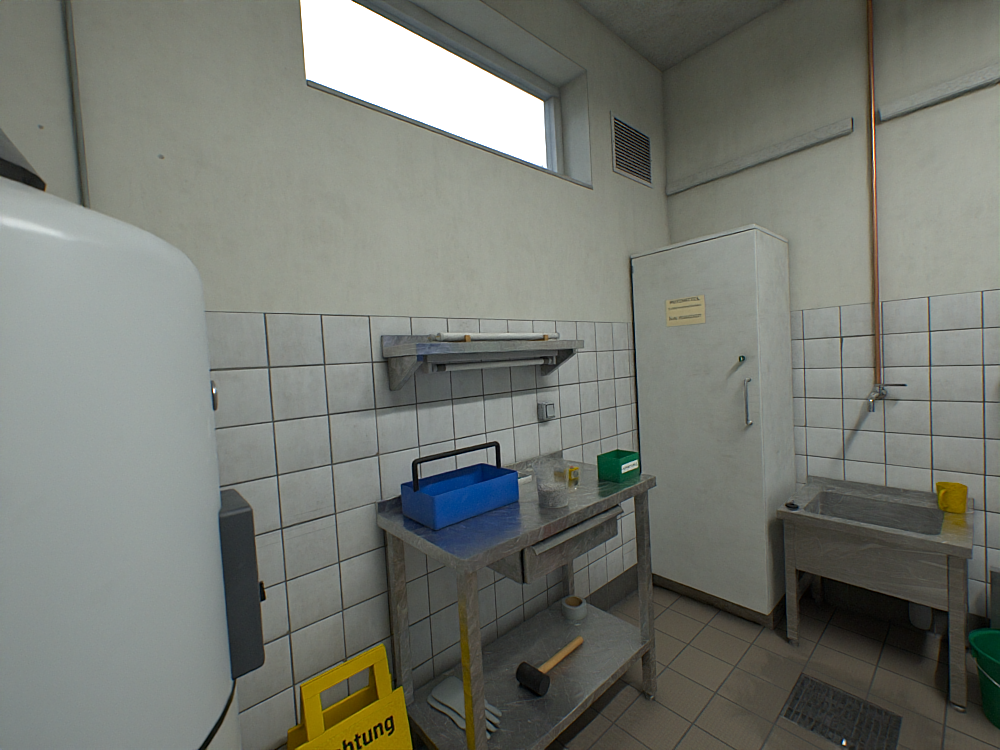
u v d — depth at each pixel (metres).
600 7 2.120
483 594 1.666
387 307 1.409
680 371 2.183
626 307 2.354
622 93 2.347
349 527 1.318
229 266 1.114
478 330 1.663
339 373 1.302
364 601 1.350
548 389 1.926
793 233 2.189
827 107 2.051
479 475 1.551
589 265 2.136
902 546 1.592
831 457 2.134
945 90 1.732
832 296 2.086
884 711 1.533
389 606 1.406
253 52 1.156
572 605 1.849
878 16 1.895
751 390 1.938
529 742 1.214
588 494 1.439
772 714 1.545
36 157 0.888
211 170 1.090
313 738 1.018
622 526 2.308
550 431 1.933
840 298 2.064
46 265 0.469
